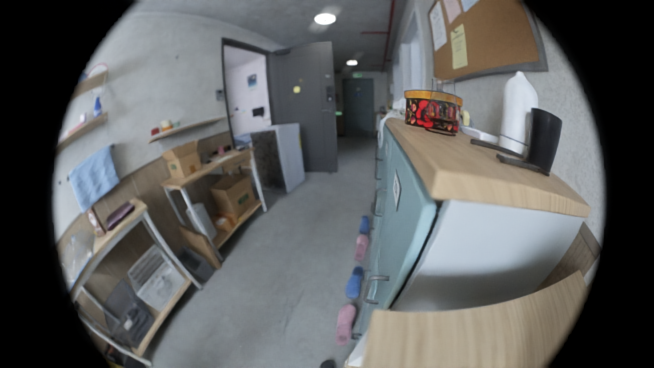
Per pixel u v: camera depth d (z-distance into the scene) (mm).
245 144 2968
